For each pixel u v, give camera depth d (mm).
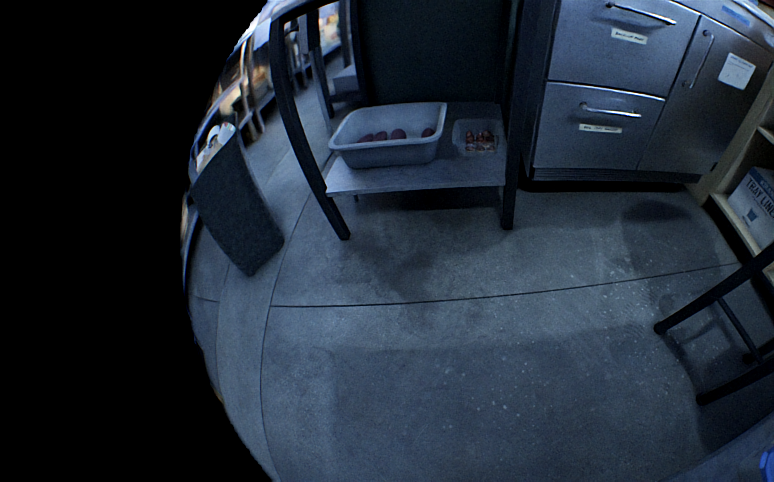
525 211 1032
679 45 621
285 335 560
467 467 491
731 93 769
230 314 503
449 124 956
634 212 1135
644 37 596
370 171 733
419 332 681
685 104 790
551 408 617
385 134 790
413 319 700
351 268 753
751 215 1020
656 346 767
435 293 763
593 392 658
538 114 773
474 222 958
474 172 795
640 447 572
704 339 801
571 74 660
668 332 803
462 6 793
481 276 827
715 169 1134
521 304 792
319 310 643
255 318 547
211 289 500
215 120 704
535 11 436
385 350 628
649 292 890
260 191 636
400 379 591
